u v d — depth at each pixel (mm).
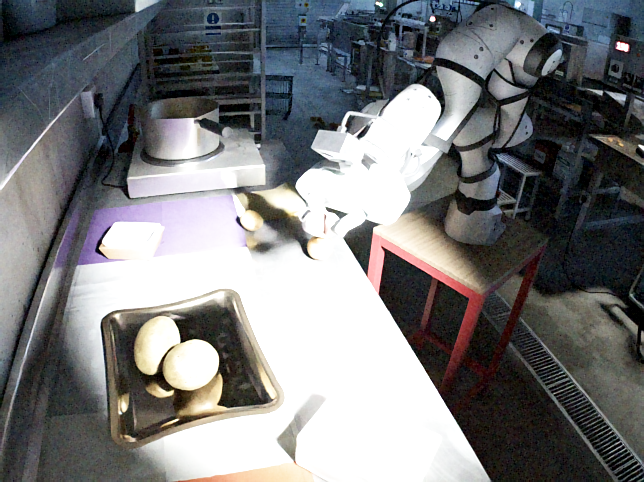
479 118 1069
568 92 2604
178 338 668
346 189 671
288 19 9694
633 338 2000
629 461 1384
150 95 2461
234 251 967
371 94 5018
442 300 2265
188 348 614
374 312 816
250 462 542
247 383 654
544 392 1728
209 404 615
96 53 234
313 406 629
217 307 799
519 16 785
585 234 2948
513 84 896
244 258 945
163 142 1151
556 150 2975
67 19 426
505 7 730
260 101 2429
